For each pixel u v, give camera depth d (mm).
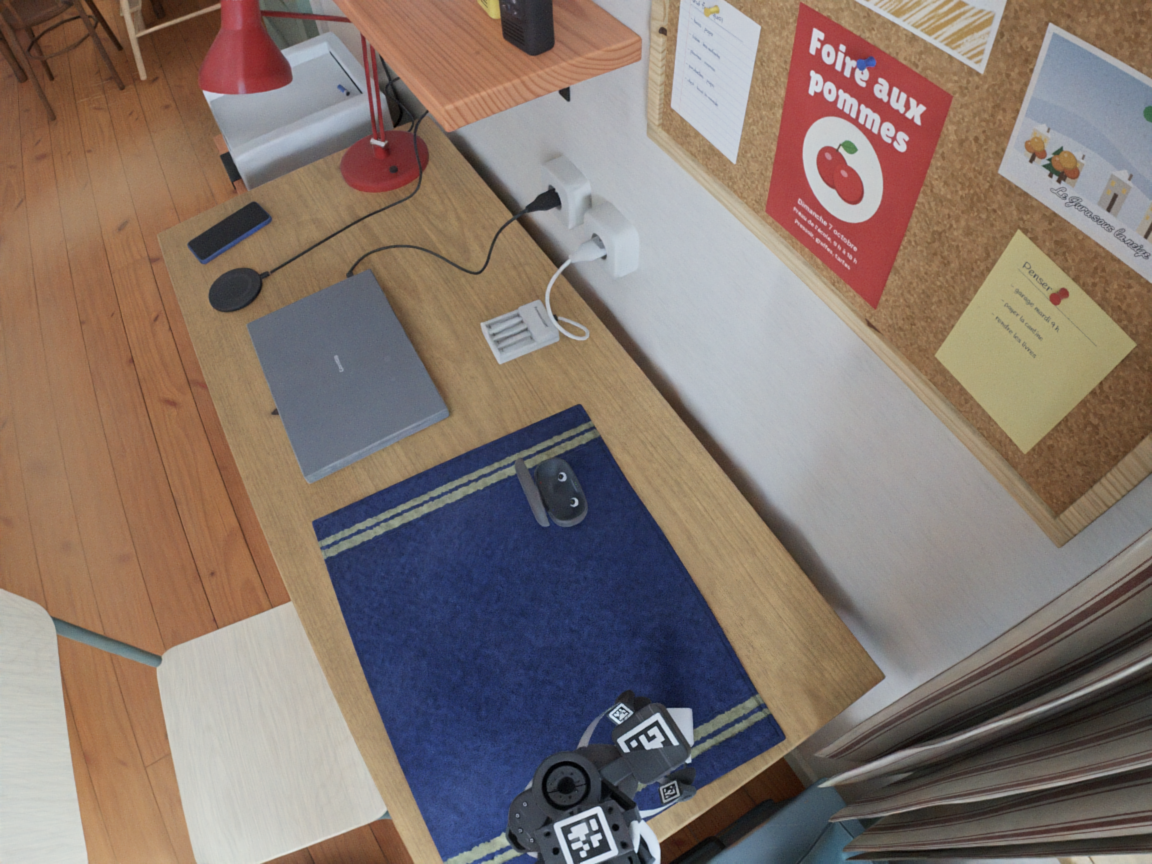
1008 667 431
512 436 1039
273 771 1071
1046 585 589
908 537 751
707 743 821
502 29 721
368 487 1007
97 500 1833
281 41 2642
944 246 512
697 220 826
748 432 971
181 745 1089
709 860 972
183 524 1794
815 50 523
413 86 722
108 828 1406
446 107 676
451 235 1255
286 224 1287
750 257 769
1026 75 385
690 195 813
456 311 1166
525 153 1186
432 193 1314
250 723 1110
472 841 770
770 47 565
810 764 1395
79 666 1598
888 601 847
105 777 1465
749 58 593
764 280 767
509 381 1093
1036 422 507
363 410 1046
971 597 696
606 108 879
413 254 1235
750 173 677
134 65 2984
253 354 1134
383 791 803
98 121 2762
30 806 730
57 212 2464
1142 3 301
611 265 1005
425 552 951
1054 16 349
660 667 868
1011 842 411
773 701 847
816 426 814
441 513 980
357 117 1488
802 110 571
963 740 508
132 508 1819
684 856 1130
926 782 587
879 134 512
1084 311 427
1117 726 349
